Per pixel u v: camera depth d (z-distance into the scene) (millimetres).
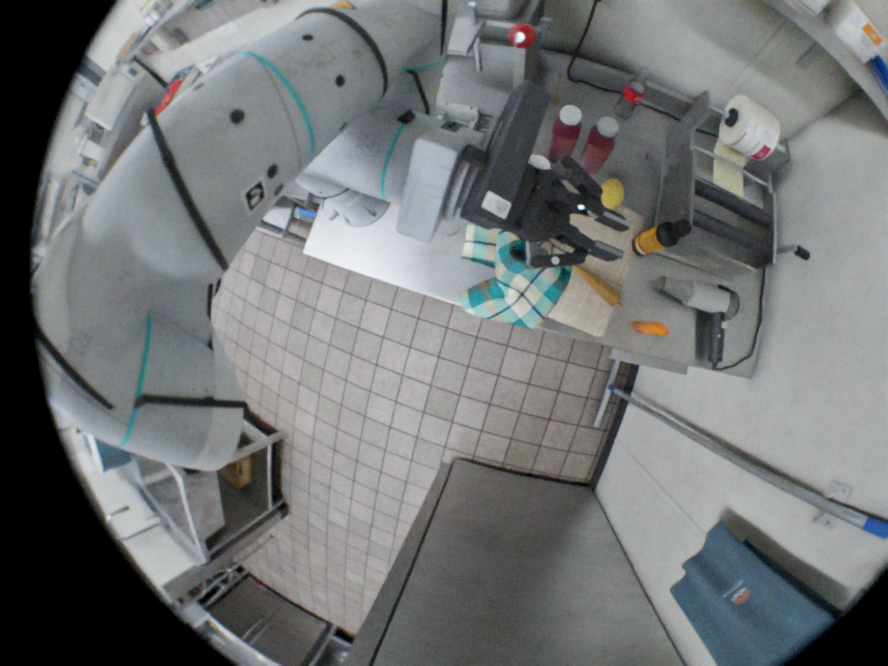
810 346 452
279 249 1568
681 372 711
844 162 387
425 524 777
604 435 1430
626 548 782
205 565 407
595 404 1456
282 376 1457
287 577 1168
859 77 177
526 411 1452
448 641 309
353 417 1434
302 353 1481
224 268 118
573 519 998
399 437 1424
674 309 631
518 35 275
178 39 469
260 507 1129
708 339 621
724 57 489
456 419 1444
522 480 1290
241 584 886
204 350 133
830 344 391
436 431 1433
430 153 221
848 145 365
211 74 82
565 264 303
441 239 652
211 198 92
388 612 354
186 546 408
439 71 278
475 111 596
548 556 732
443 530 771
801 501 289
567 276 634
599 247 316
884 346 239
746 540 331
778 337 573
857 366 298
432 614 390
